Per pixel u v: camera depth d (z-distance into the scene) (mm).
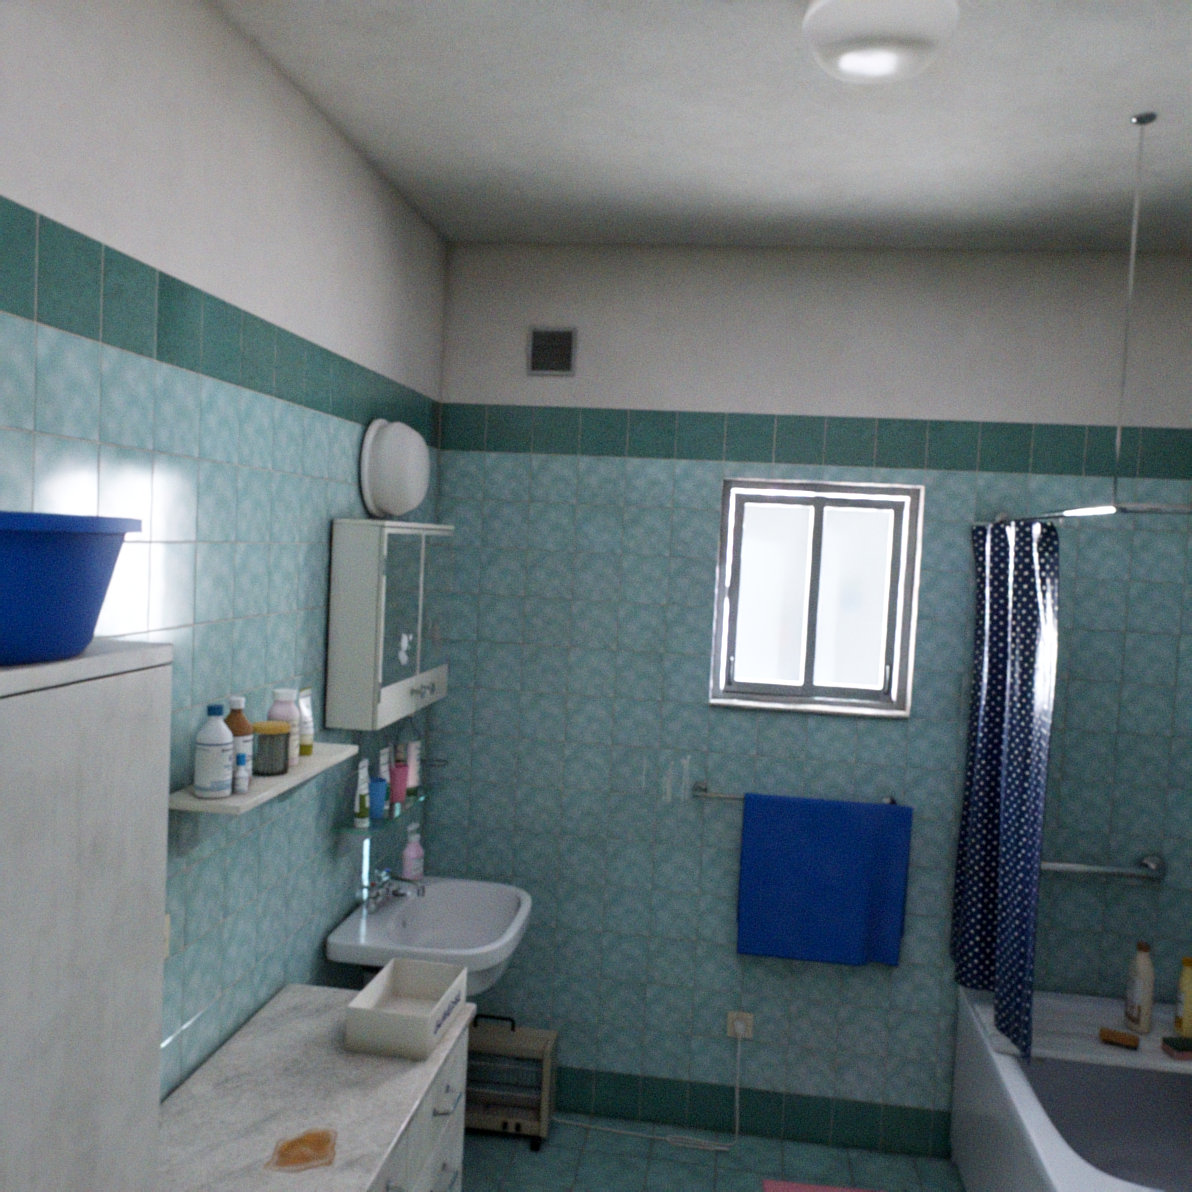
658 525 3321
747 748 3316
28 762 979
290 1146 1798
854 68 1744
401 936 2860
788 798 3223
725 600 3375
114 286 1648
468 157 2601
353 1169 1745
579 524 3354
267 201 2139
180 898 1955
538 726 3402
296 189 2268
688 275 3274
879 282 3199
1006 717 2788
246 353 2085
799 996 3331
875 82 1798
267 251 2152
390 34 1975
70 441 1564
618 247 3299
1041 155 2401
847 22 1658
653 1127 3391
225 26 1937
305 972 2561
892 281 3194
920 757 3247
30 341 1465
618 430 3324
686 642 3326
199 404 1920
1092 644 3165
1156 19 1780
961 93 2102
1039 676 2670
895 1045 3298
